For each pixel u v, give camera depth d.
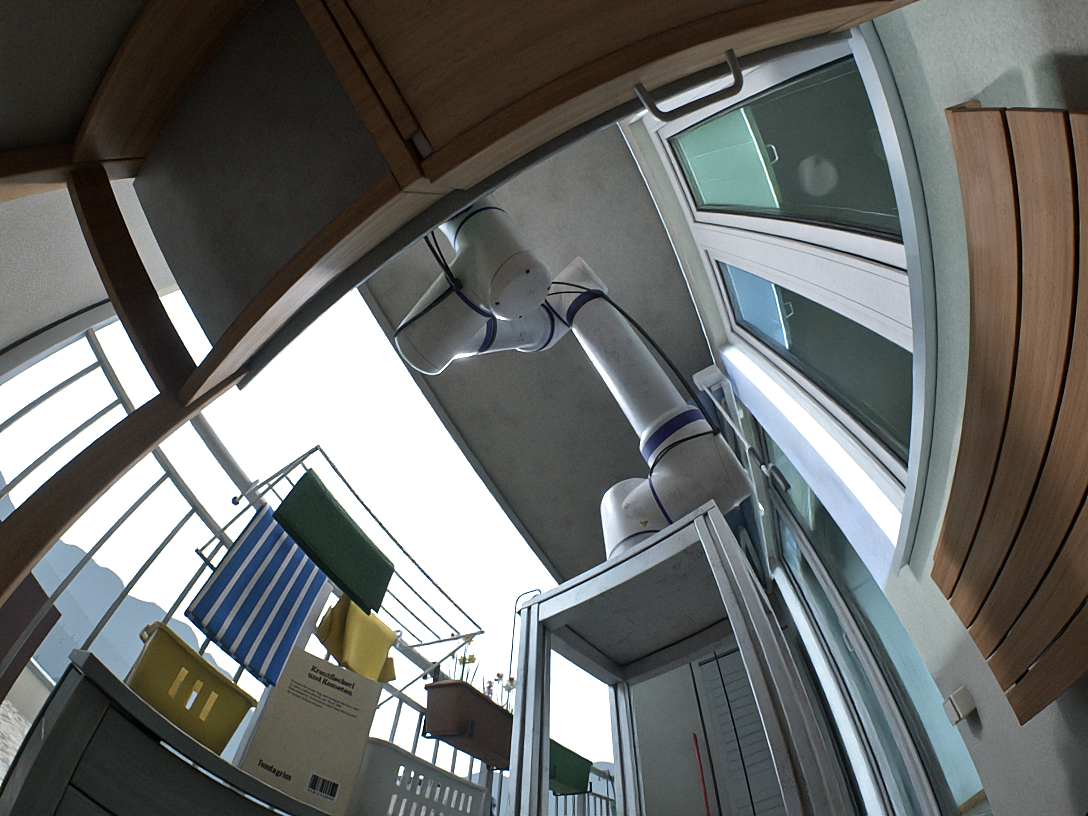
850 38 0.240
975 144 0.155
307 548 0.662
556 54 0.210
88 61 0.139
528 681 0.495
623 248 1.872
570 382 2.195
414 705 0.953
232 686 0.346
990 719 0.239
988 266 0.200
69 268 0.353
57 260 0.310
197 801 0.167
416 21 0.199
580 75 0.208
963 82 0.158
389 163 0.235
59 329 0.404
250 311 0.283
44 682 0.548
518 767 0.384
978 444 0.279
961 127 0.162
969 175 0.180
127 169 0.303
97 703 0.137
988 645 0.246
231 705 0.333
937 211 0.296
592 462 2.415
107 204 0.265
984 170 0.159
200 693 0.306
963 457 0.314
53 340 0.387
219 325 0.426
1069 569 0.114
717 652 2.469
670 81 0.290
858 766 1.077
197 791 0.175
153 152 0.317
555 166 1.719
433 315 0.542
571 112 0.254
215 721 0.301
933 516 0.487
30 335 0.335
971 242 0.227
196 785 0.179
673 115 0.260
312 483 0.713
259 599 0.653
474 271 0.513
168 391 0.317
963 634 0.379
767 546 2.517
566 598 0.585
